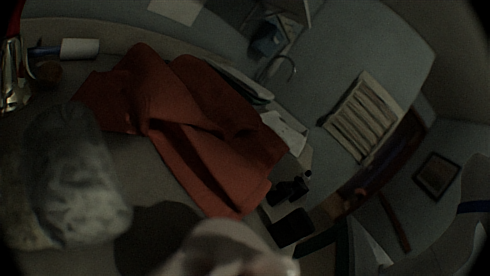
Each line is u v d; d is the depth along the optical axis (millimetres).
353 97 990
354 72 952
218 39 583
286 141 486
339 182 1165
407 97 737
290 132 594
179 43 430
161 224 111
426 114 1014
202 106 293
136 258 73
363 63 893
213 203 163
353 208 1800
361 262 166
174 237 109
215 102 316
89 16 149
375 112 879
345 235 257
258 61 984
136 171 134
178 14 359
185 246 63
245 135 311
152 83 168
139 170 138
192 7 371
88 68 177
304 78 1166
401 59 690
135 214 102
